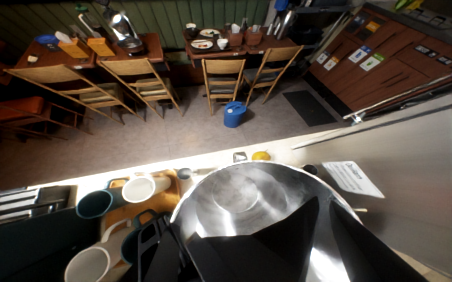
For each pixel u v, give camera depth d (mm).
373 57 1114
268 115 1534
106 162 1181
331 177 238
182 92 1668
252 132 1406
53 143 1252
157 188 220
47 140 1265
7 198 225
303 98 1694
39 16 922
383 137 150
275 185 210
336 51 1360
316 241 131
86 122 1385
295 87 1806
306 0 1112
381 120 147
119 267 226
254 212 253
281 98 1686
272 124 1471
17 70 630
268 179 217
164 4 993
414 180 137
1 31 945
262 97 1681
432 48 843
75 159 1183
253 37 893
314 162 267
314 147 254
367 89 1220
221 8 1088
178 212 102
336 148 210
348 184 210
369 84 1195
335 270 104
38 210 224
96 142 1275
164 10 1025
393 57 1010
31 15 902
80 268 173
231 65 771
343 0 1063
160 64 876
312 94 1748
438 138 114
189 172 281
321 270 111
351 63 1272
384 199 169
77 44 729
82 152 1219
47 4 873
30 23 943
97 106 1041
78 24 1003
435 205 129
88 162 1174
